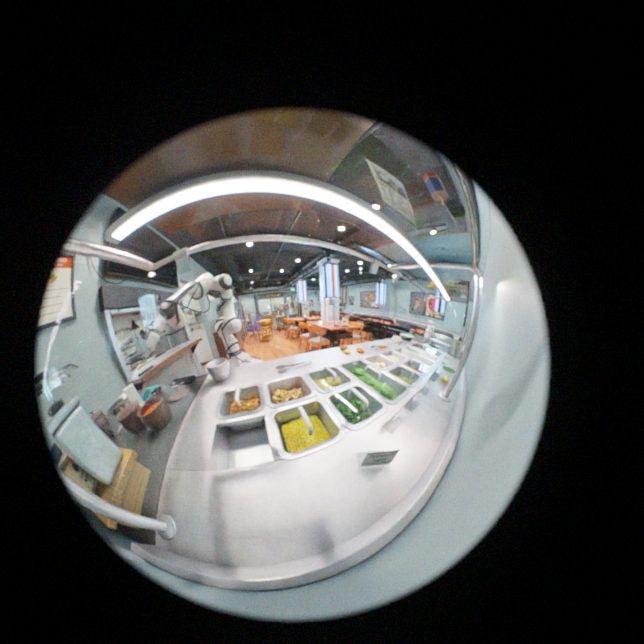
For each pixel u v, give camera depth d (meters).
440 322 2.241
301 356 0.685
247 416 0.318
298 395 0.423
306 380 0.459
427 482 0.059
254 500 0.124
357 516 0.082
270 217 1.287
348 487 0.135
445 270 0.157
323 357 0.650
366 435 0.226
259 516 0.098
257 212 1.084
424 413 0.220
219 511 0.092
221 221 1.046
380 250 0.251
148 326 0.324
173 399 0.356
